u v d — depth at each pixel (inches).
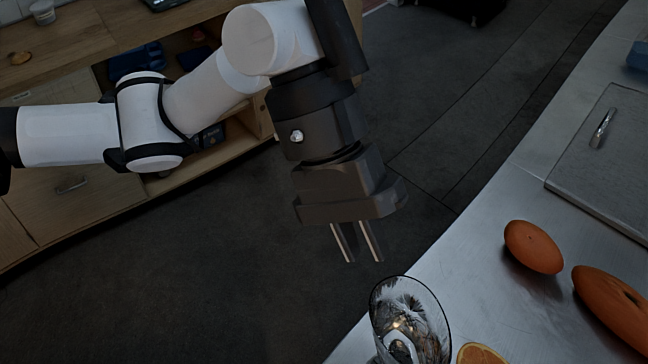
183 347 41.57
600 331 15.86
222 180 69.19
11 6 60.42
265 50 12.91
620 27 35.67
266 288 47.54
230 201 64.24
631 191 20.25
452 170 61.44
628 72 29.52
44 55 48.98
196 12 55.49
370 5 127.11
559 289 16.85
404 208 56.60
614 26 35.98
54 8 64.99
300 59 13.49
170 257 53.84
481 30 101.94
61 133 17.77
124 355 41.72
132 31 52.53
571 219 19.42
